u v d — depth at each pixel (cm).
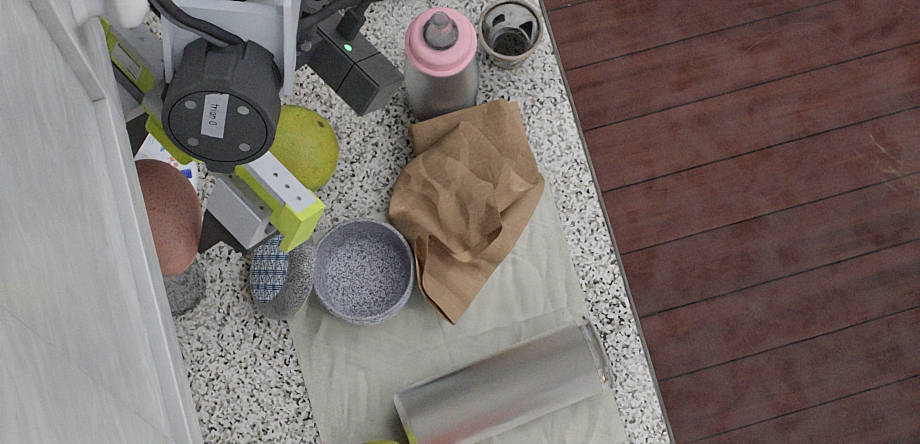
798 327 241.0
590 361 141.9
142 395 84.2
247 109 101.7
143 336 90.7
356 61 116.0
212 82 100.4
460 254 147.3
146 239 96.4
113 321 81.1
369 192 150.8
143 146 143.6
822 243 243.4
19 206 64.4
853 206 244.4
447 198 147.0
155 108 112.6
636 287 242.2
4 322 51.6
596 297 148.9
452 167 145.7
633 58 248.8
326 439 146.4
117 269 87.5
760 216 244.2
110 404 67.7
